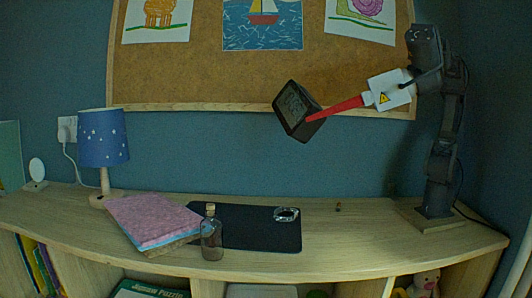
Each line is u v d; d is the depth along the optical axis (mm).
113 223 594
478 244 486
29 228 483
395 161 824
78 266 599
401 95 435
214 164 832
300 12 721
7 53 742
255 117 802
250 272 470
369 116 778
